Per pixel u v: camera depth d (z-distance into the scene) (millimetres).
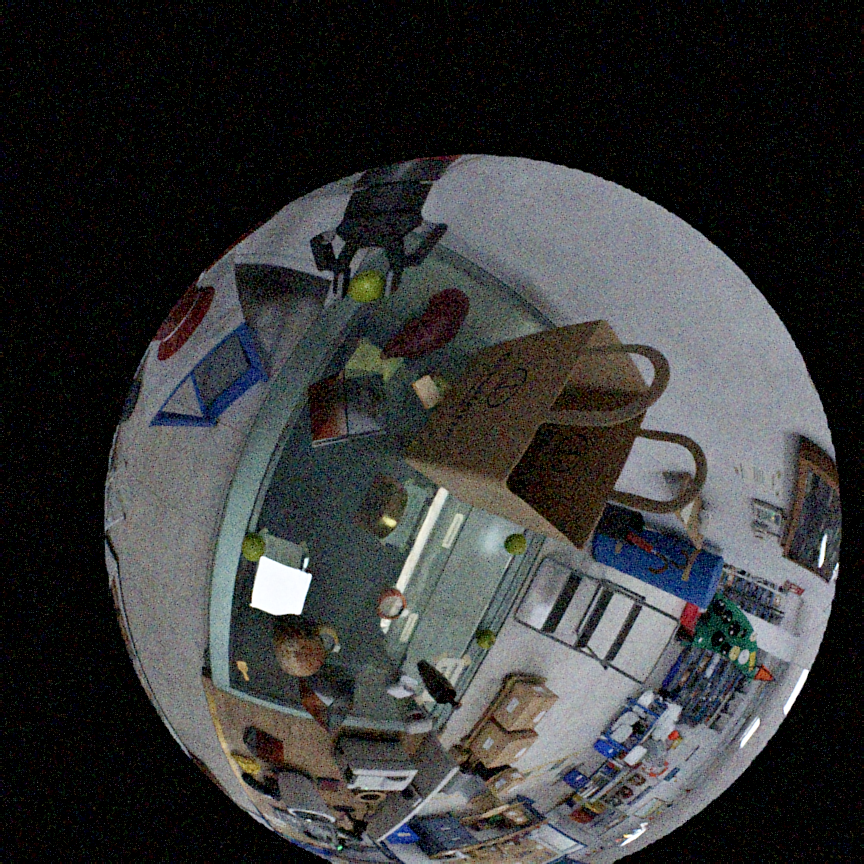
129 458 546
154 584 822
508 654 2162
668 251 202
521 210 271
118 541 515
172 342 215
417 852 1756
